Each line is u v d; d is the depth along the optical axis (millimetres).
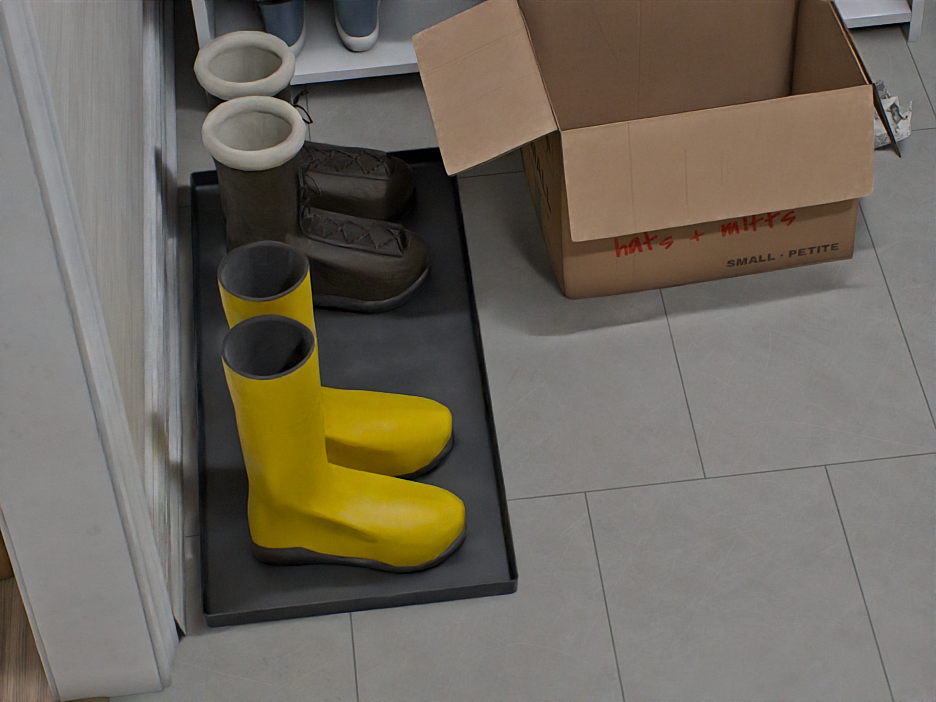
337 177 3040
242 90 2871
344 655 2604
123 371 2522
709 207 2846
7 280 2088
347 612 2646
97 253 2398
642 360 2917
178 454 2803
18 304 2112
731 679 2558
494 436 2805
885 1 3335
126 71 2924
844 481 2758
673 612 2628
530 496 2762
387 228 2973
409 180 3081
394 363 2928
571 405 2866
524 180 3174
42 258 2073
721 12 3080
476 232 3102
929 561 2665
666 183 2823
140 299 2791
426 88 2927
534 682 2566
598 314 2980
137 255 2812
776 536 2702
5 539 2364
